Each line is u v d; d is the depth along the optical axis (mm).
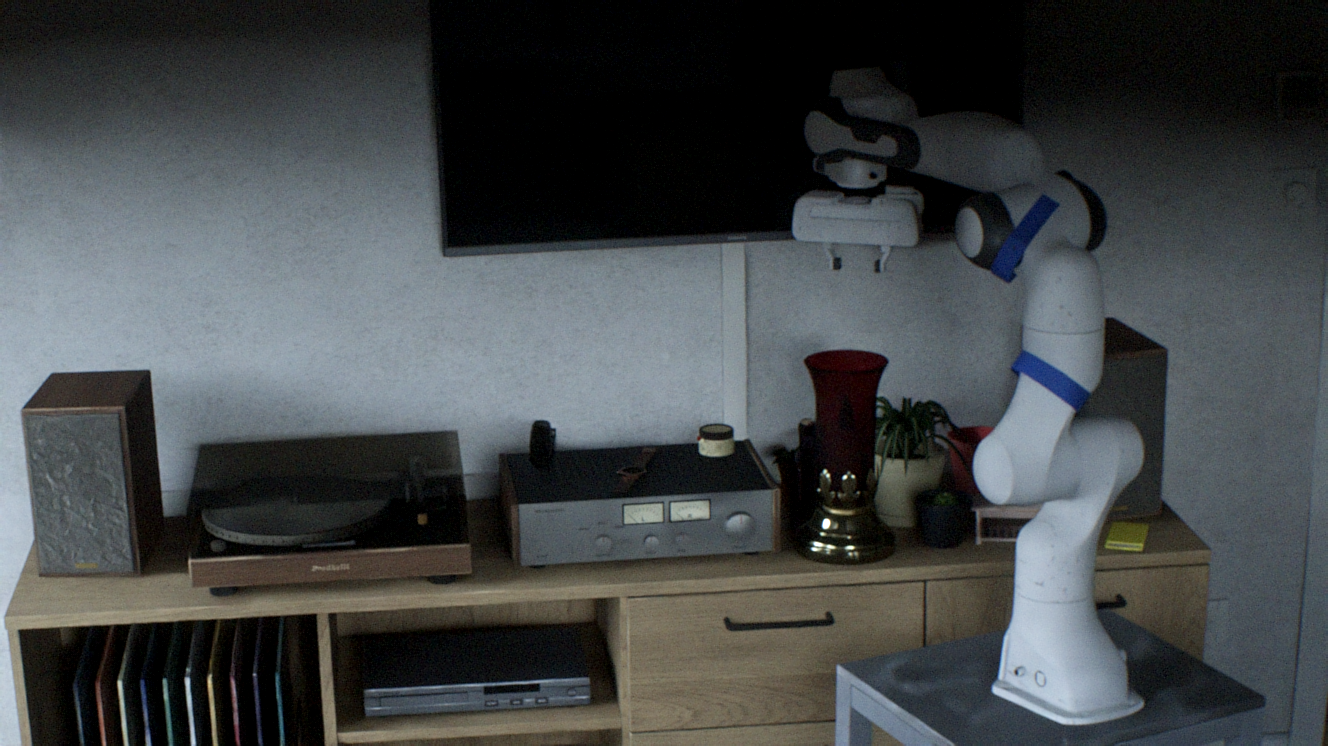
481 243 3880
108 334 3998
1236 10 3798
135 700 3957
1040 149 3139
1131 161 3888
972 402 4034
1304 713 4217
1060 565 3168
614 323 3989
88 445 3724
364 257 3952
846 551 3654
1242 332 3988
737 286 3949
